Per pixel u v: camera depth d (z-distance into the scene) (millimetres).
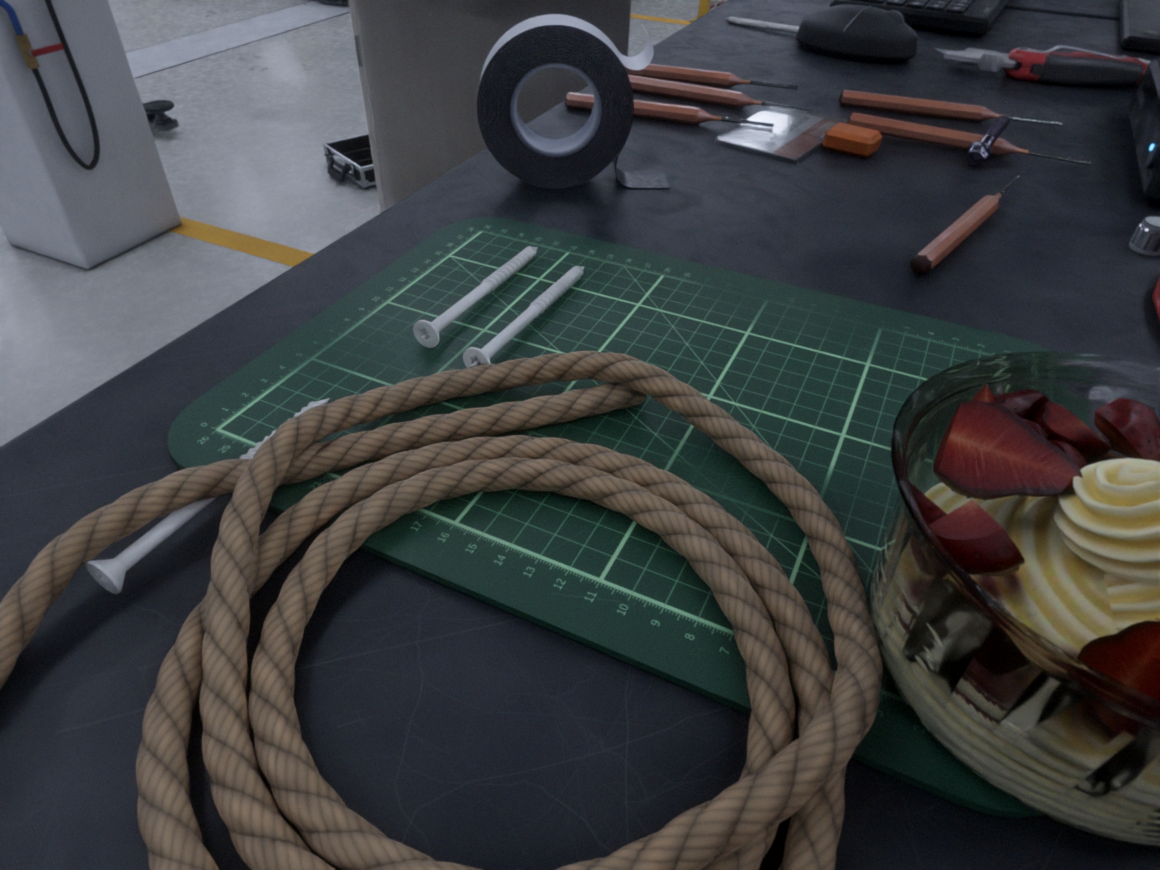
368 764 185
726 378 302
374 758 186
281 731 180
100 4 2195
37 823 174
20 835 172
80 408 288
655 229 409
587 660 208
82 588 224
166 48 4361
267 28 4736
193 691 192
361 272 370
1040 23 783
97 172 2334
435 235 393
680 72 605
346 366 305
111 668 204
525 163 439
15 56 2042
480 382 284
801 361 311
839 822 168
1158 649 140
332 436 272
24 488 255
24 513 247
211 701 185
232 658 193
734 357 313
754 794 159
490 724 194
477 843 172
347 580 228
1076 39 734
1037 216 428
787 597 208
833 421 282
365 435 257
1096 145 515
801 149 495
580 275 356
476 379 284
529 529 240
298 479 249
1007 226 418
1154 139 453
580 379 282
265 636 200
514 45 398
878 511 248
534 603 218
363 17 1563
